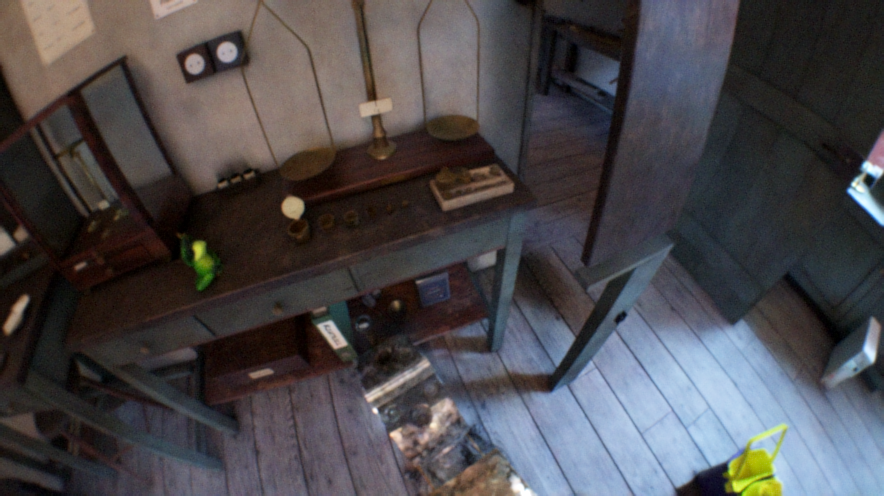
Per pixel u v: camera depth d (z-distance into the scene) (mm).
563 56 3354
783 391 1027
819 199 793
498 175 765
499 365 1300
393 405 692
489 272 1653
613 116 380
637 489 887
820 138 723
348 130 904
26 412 285
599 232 488
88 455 645
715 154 1246
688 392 1132
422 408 716
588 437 1059
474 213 709
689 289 1518
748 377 1124
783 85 815
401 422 661
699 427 1014
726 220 1275
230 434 1017
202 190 807
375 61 799
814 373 1038
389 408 687
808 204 846
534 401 1181
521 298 1537
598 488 914
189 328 582
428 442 674
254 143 800
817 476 665
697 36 328
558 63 3482
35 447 368
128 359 547
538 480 960
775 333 1257
